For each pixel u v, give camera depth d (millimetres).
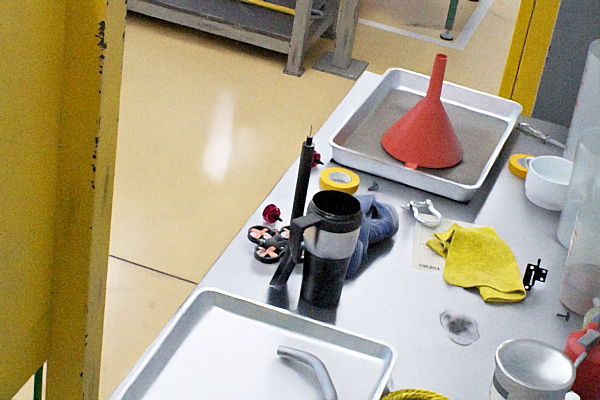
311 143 1966
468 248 2019
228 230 3607
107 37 1097
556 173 2299
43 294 1225
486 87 4746
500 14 5440
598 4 2510
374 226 2015
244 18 4622
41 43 1066
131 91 4283
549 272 2048
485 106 2530
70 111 1139
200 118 4185
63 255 1219
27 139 1093
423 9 5357
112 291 3269
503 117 2523
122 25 1121
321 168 2240
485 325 1890
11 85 1035
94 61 1106
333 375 1729
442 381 1756
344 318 1853
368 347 1770
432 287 1959
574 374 1634
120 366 3010
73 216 1193
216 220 3645
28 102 1074
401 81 2575
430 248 2058
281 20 4657
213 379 1684
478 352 1828
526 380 1609
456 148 2322
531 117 2556
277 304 1859
